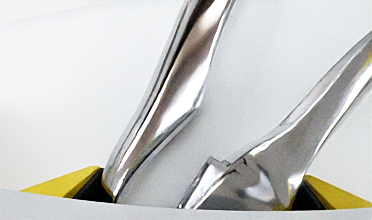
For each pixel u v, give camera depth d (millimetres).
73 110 114
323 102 85
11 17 119
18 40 118
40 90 116
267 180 82
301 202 92
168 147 111
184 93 87
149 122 88
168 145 111
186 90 88
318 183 91
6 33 118
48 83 116
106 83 114
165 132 87
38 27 117
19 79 117
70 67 115
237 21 112
